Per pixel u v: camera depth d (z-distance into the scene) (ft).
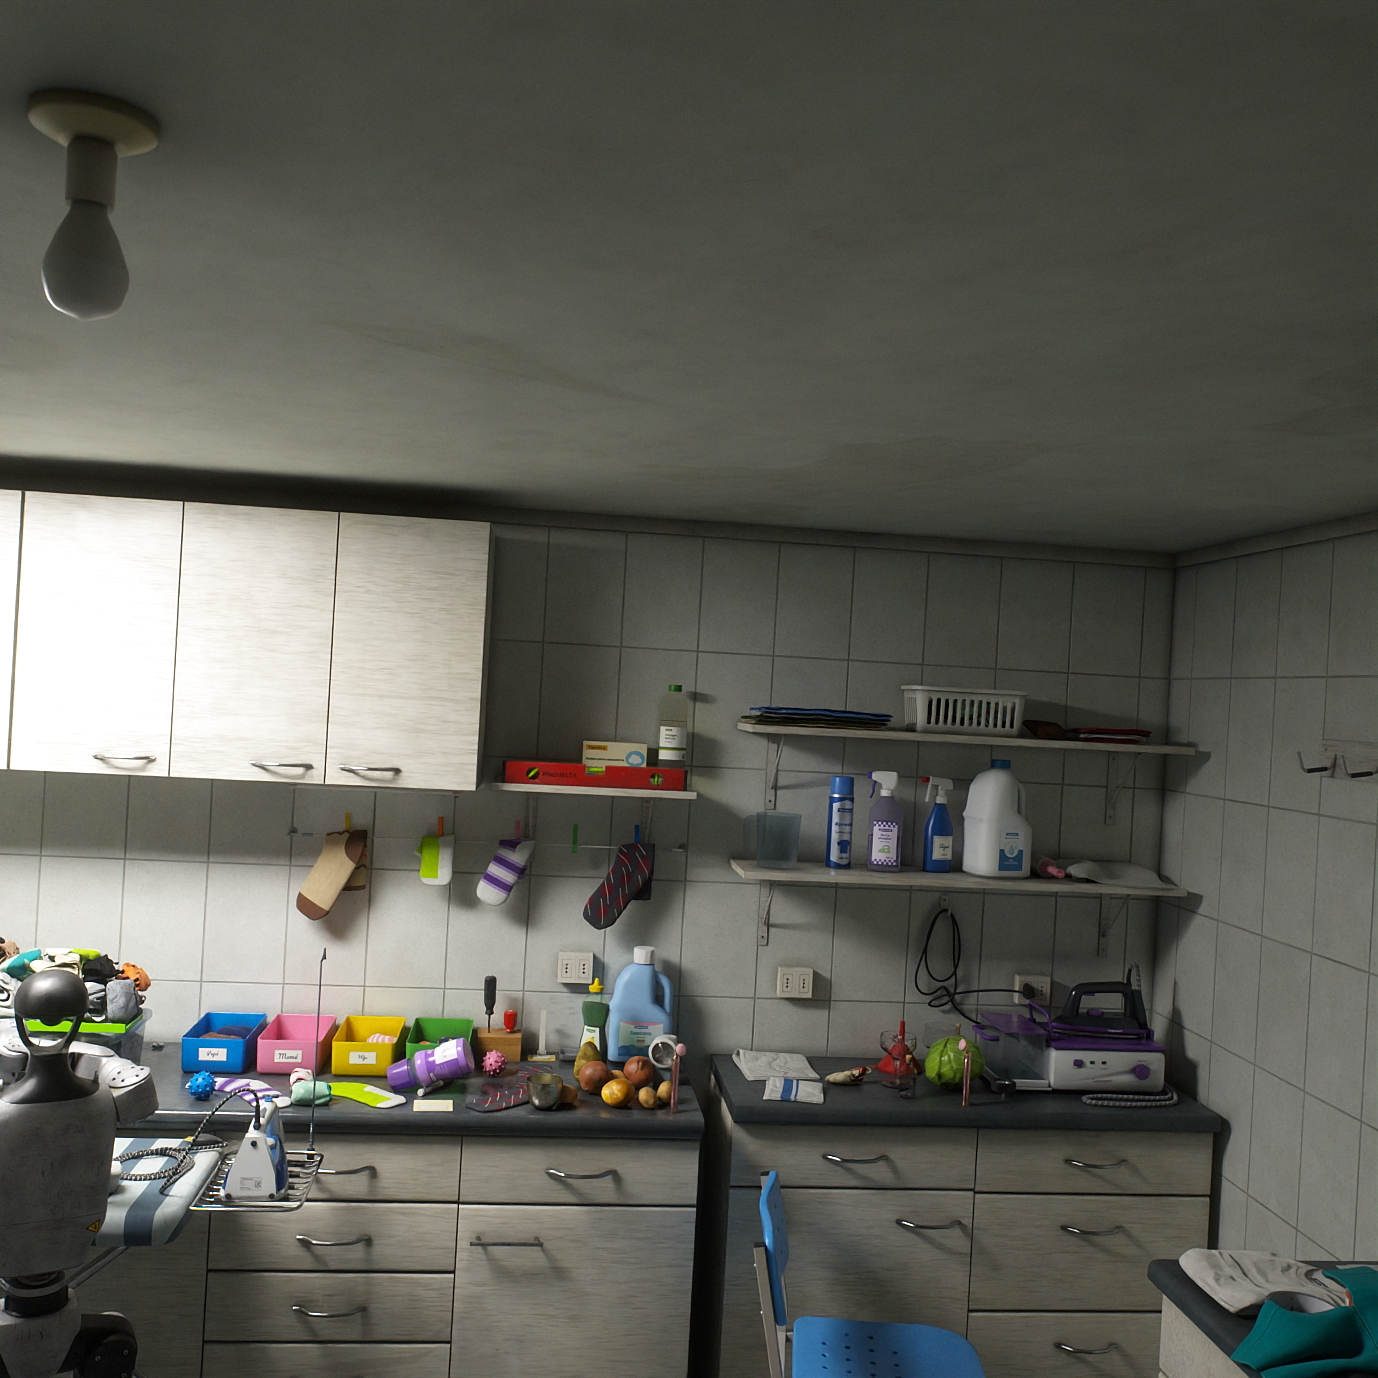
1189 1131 10.395
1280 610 10.146
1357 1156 8.853
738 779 11.466
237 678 10.021
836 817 11.132
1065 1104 10.525
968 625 11.680
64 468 10.341
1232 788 10.706
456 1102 9.792
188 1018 10.979
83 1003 7.171
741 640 11.464
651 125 3.504
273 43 3.162
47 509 9.868
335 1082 10.114
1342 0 2.723
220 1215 9.390
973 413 6.694
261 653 10.040
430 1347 9.553
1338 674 9.359
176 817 10.961
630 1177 9.703
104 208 3.630
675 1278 9.742
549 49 3.117
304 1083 9.525
